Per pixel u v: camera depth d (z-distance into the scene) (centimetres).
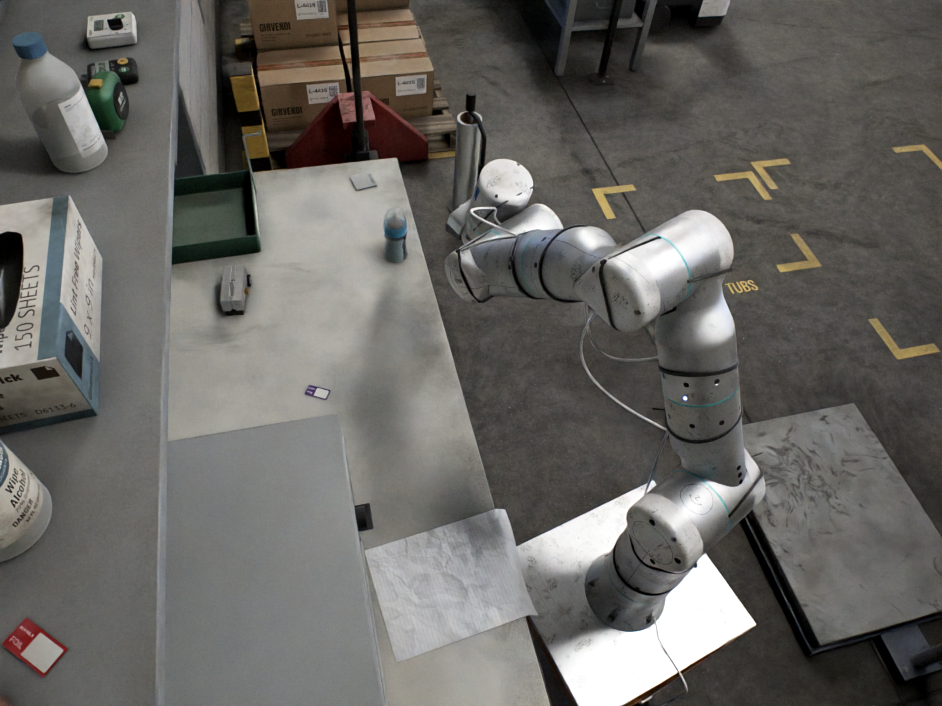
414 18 399.2
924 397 267.0
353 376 150.4
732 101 385.9
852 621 203.5
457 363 265.2
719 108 380.8
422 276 169.3
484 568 125.9
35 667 54.1
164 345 74.3
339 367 151.6
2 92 100.7
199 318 157.9
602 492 235.4
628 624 126.6
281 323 158.2
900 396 266.7
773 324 285.8
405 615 120.2
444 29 416.7
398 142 323.6
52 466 65.0
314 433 89.1
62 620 56.6
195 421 141.5
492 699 112.9
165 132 96.6
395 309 162.5
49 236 69.4
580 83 388.2
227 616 74.8
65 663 54.6
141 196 88.3
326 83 313.1
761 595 216.4
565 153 348.2
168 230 85.1
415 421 144.3
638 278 79.8
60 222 70.7
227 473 85.0
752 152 357.7
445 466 138.4
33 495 58.6
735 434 95.1
